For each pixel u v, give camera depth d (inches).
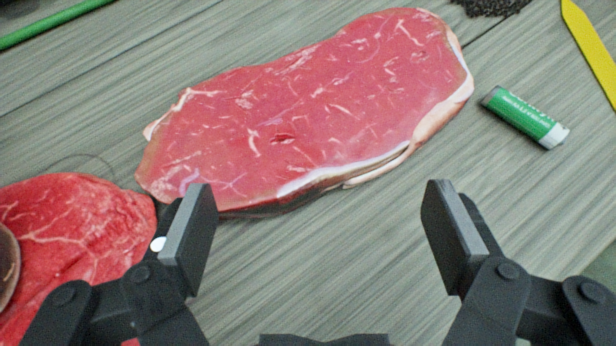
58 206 6.90
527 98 8.42
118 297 3.63
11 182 7.87
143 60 9.17
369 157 7.06
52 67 9.15
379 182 7.66
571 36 9.13
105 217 6.93
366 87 7.71
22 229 6.73
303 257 7.06
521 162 7.76
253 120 7.45
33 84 8.95
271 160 7.07
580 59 8.83
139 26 9.65
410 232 7.21
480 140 8.00
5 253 5.89
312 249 7.12
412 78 7.79
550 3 9.60
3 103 8.74
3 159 8.11
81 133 8.33
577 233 7.12
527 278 3.44
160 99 8.67
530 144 7.93
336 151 7.11
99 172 7.92
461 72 7.85
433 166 7.77
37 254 6.52
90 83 8.91
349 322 6.56
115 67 9.10
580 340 3.05
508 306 3.20
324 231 7.26
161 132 7.41
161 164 7.11
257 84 7.80
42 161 8.06
